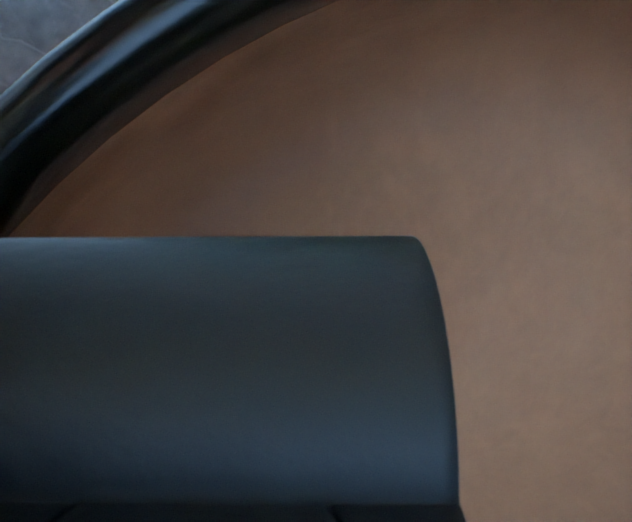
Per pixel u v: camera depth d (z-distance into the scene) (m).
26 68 0.152
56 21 0.151
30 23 0.150
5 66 0.151
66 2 0.151
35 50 0.152
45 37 0.151
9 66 0.151
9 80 0.152
